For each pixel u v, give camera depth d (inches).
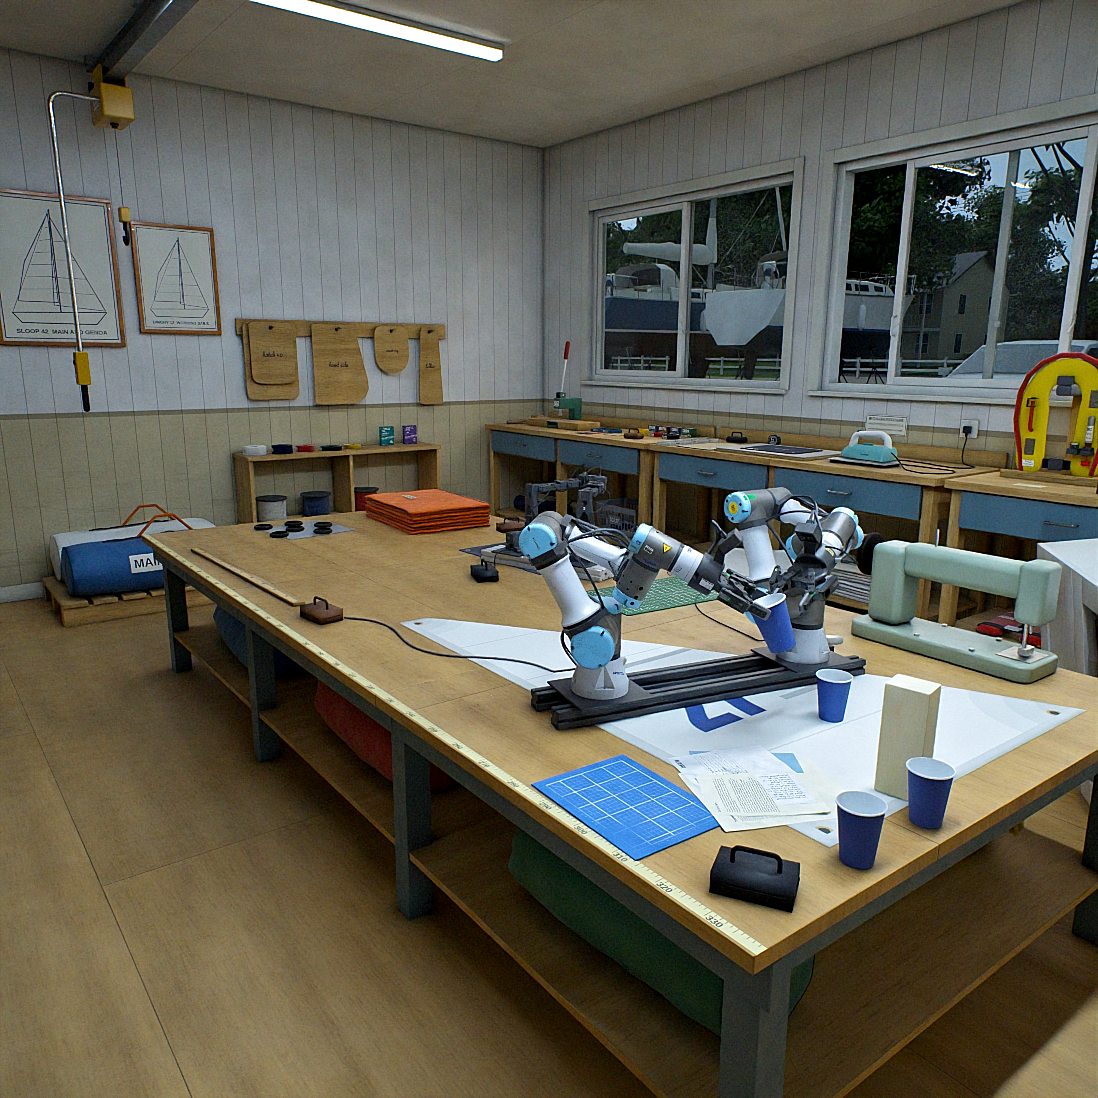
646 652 92.47
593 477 136.73
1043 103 151.80
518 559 128.48
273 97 210.32
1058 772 66.82
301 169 218.53
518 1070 69.37
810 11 155.97
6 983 78.90
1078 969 81.44
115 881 93.72
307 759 105.84
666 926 53.97
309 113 217.35
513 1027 73.70
